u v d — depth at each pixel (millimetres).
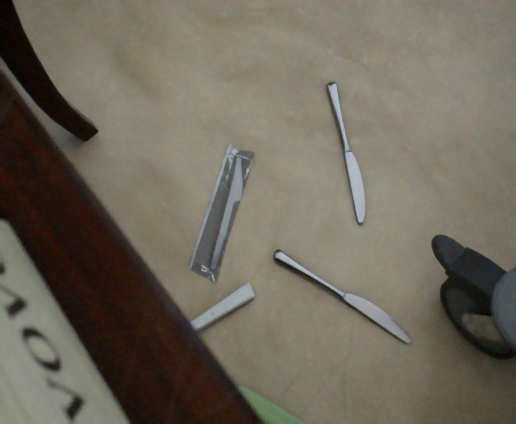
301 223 1088
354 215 1095
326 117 1155
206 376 198
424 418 988
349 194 1107
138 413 194
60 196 217
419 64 1196
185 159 1122
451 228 1091
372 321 1035
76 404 174
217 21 1218
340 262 1067
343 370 1009
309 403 991
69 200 216
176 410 195
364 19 1226
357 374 1007
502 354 977
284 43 1205
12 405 150
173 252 1066
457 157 1135
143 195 1098
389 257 1071
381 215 1096
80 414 173
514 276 885
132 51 1192
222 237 1074
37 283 202
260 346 1018
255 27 1215
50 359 178
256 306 1039
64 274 208
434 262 1070
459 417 990
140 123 1143
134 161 1119
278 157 1127
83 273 208
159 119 1147
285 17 1224
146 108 1153
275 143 1136
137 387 197
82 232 213
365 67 1191
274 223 1087
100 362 199
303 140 1139
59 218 214
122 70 1178
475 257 933
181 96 1163
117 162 1118
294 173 1118
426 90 1178
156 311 204
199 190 1104
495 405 997
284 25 1218
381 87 1178
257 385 999
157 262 1060
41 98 992
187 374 198
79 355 194
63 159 222
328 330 1029
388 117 1158
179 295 1043
